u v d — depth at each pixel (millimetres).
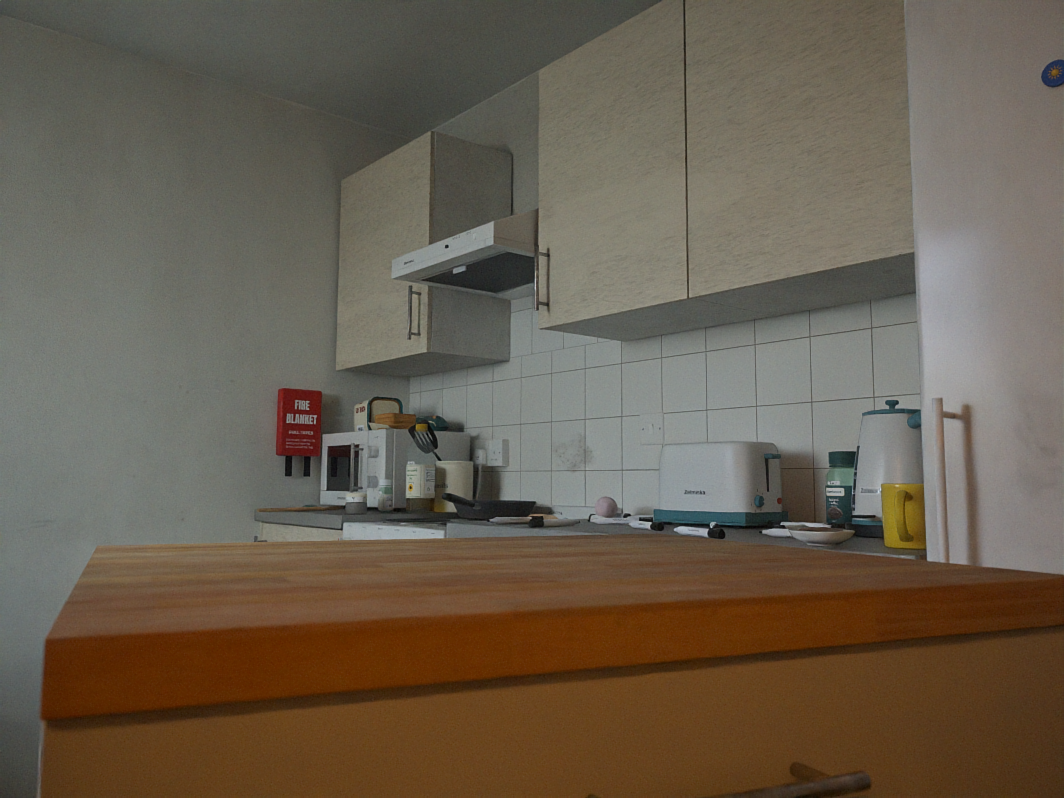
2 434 2444
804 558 882
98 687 418
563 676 533
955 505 1110
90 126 2654
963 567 796
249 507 2879
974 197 1119
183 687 433
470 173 2794
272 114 3038
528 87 2878
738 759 580
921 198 1173
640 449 2365
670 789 557
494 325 2809
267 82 2941
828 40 1630
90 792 424
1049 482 1028
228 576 683
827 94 1624
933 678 659
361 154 3254
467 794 501
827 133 1618
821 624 604
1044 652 713
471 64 2806
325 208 3142
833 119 1610
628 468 2395
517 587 623
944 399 1130
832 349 1937
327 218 3144
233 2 2451
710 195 1824
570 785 528
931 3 1182
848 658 627
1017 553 1049
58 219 2577
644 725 553
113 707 420
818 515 1935
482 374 2954
